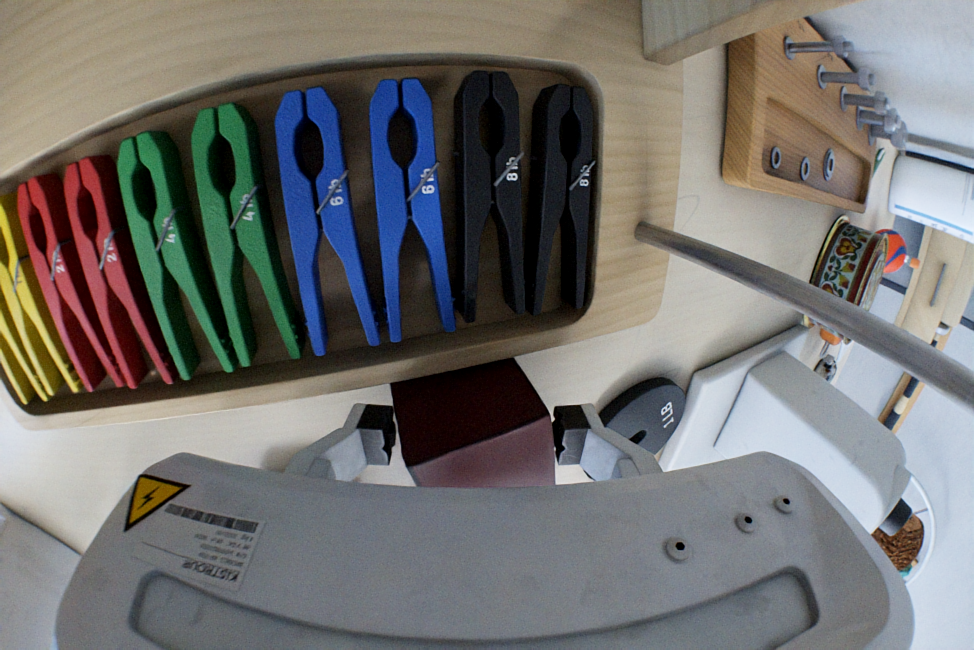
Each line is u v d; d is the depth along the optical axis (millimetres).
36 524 92
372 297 114
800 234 209
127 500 52
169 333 83
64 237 59
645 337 183
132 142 58
